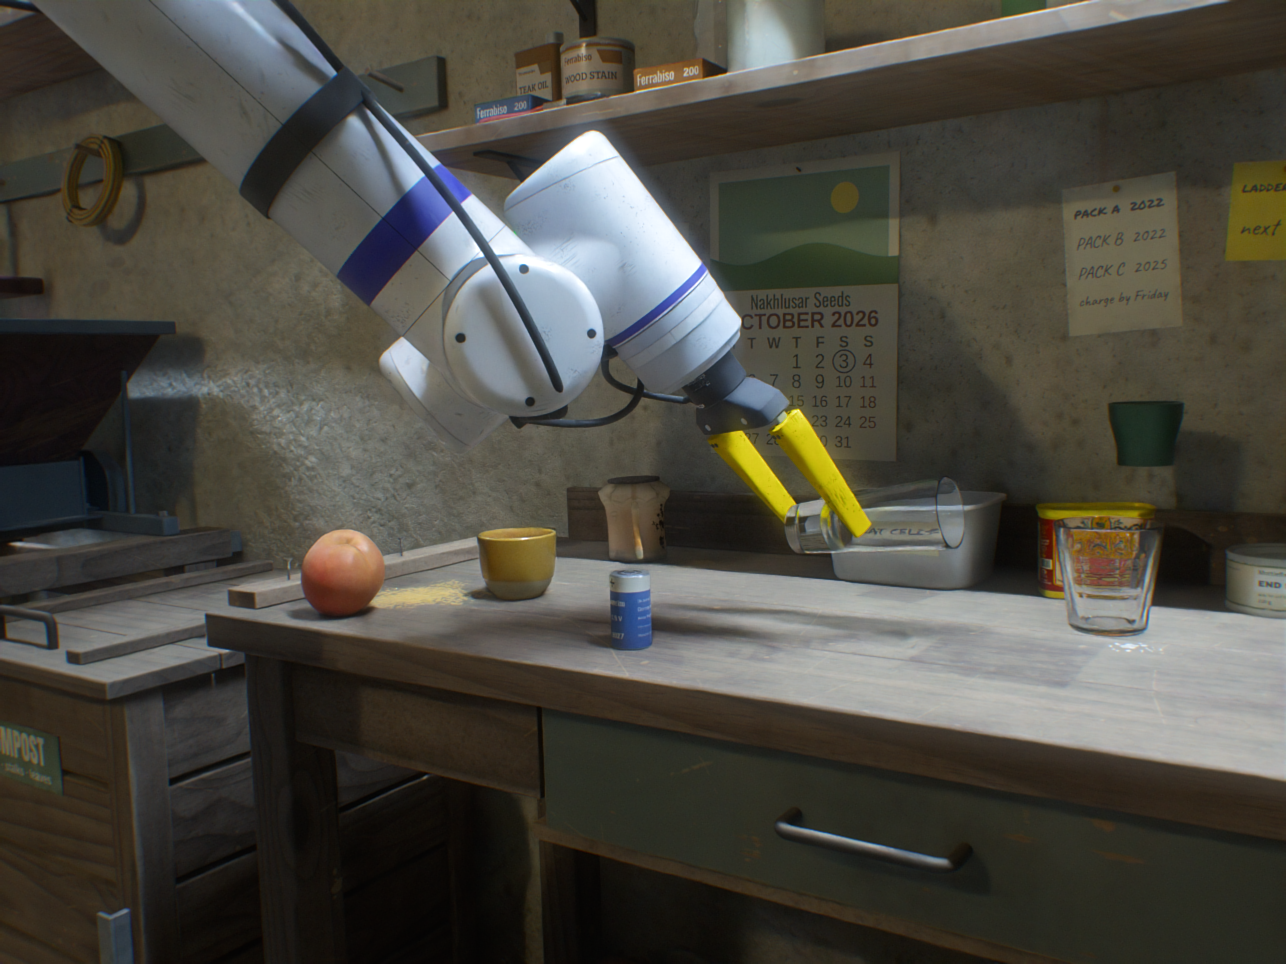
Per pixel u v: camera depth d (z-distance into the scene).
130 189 2.037
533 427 1.562
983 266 1.196
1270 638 0.876
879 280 1.258
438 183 0.664
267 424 1.884
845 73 1.001
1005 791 0.706
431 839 1.585
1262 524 1.052
